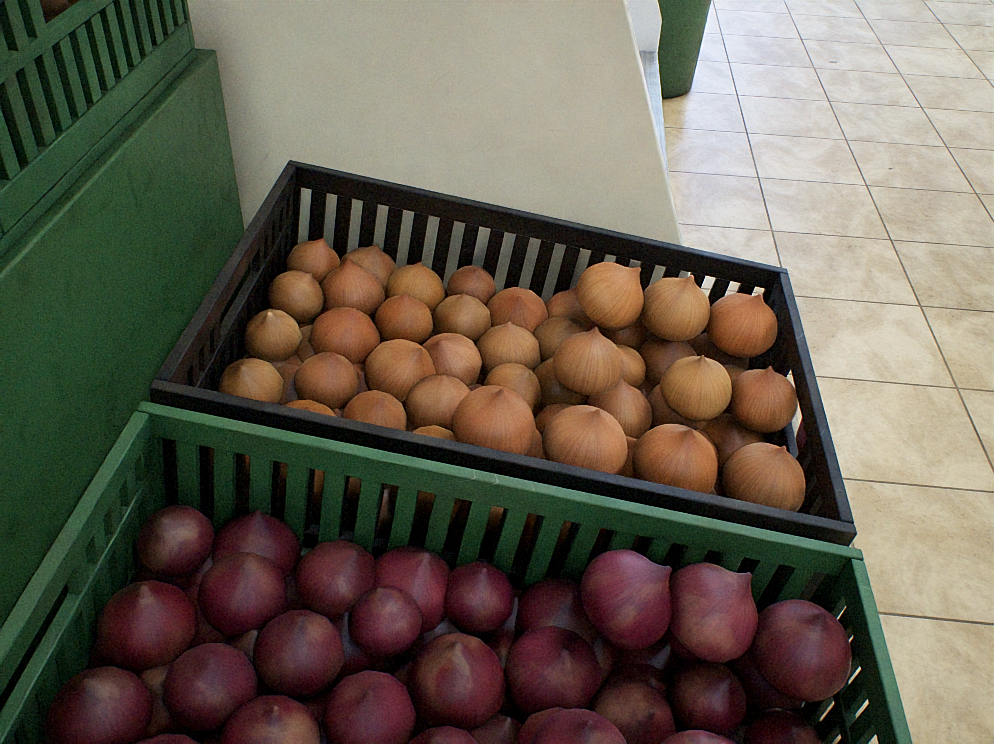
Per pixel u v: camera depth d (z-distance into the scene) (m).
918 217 2.532
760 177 2.687
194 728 0.619
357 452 0.699
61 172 0.716
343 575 0.701
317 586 0.699
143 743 0.580
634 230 1.093
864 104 3.132
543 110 1.013
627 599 0.647
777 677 0.657
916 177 2.719
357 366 0.935
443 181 1.078
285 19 0.979
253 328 0.903
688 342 1.042
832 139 2.906
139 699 0.606
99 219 0.761
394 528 0.747
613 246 1.029
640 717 0.653
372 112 1.034
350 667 0.695
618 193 1.066
